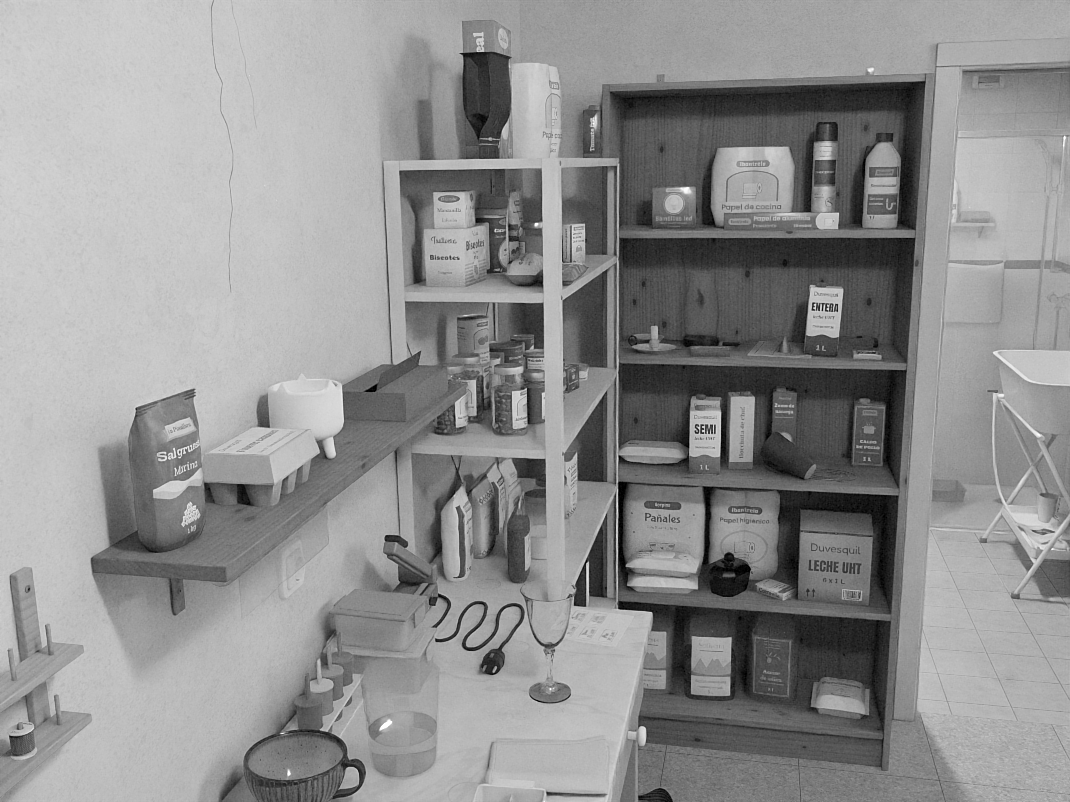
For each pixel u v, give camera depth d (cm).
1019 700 351.6
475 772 156.6
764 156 295.8
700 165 315.8
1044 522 473.4
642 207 322.2
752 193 299.1
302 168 171.3
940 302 309.3
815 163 295.5
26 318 107.8
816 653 341.2
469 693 180.0
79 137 115.2
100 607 121.6
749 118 309.9
